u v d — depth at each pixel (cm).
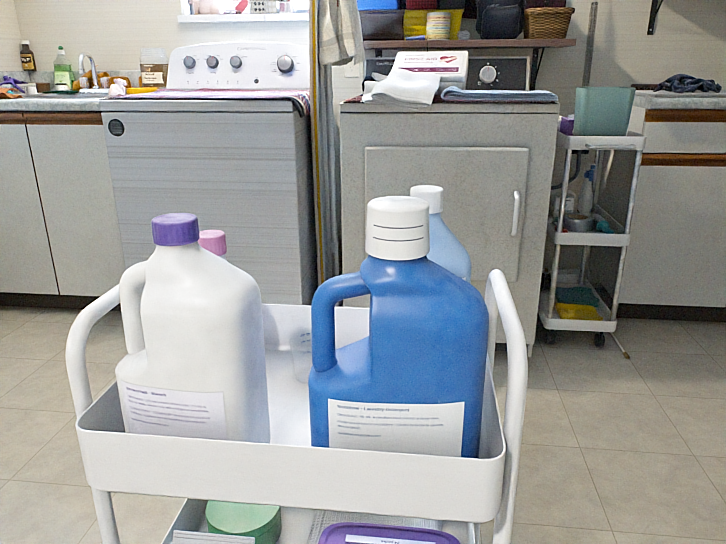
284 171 194.9
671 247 220.2
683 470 150.4
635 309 238.7
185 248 53.5
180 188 201.6
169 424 56.1
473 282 194.9
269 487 54.1
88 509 138.4
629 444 160.8
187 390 54.3
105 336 227.1
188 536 70.6
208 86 239.2
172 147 196.9
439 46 220.9
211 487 55.0
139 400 56.1
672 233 218.4
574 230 212.7
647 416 173.5
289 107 187.0
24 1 262.8
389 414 52.9
